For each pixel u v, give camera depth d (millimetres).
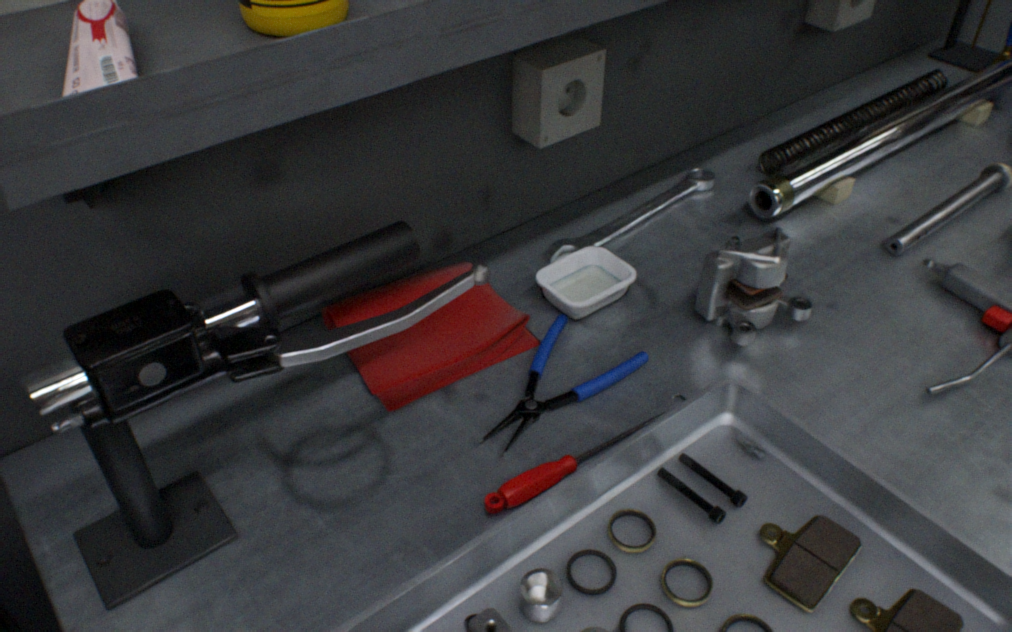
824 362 778
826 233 939
